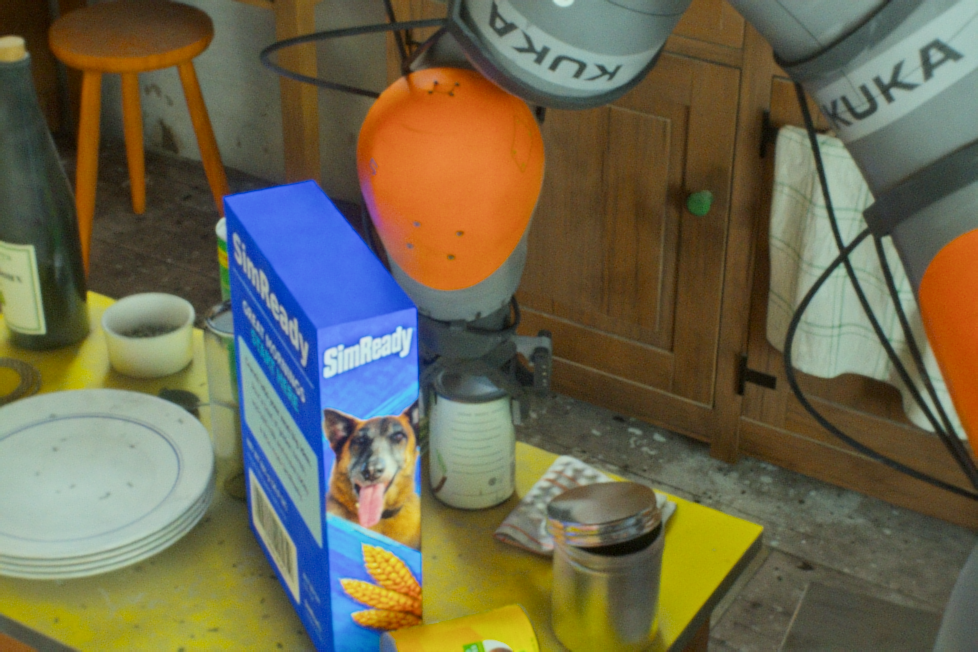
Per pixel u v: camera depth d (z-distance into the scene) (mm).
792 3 916
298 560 1352
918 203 930
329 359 1182
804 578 2545
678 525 1499
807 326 2430
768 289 2549
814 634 1345
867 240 2369
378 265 1240
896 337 2422
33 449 1538
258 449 1398
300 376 1230
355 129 3429
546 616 1396
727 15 2387
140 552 1418
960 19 902
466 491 1503
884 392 2527
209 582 1429
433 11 2642
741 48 2410
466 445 1478
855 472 2615
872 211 971
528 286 2786
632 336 2728
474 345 1358
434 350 1372
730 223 2536
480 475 1495
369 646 1321
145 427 1558
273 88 3493
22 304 1700
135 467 1517
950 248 922
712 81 2445
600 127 2581
